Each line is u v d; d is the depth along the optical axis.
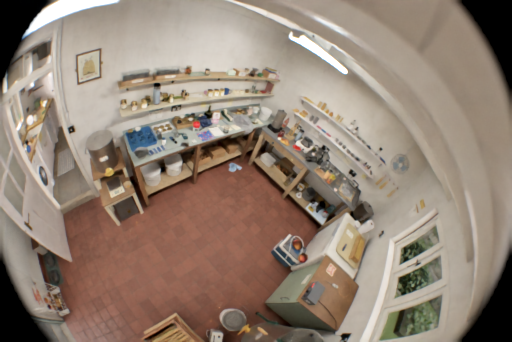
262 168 3.130
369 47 0.220
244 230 2.366
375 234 1.947
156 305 1.237
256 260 2.097
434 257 0.715
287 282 1.771
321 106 2.533
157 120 1.898
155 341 0.726
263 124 2.844
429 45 0.097
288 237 2.146
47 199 0.879
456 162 0.169
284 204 2.971
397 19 0.115
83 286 0.867
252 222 2.504
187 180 2.607
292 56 2.458
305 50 2.259
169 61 1.428
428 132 0.445
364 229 1.819
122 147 1.708
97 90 0.997
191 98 1.889
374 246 1.729
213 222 2.283
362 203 2.403
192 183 2.601
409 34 0.125
